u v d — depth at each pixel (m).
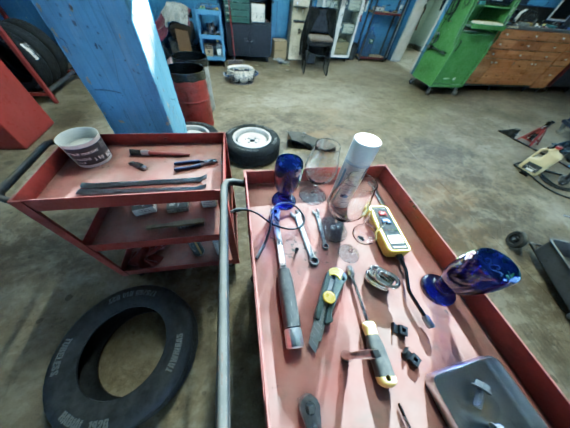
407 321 0.413
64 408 0.723
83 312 1.067
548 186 2.079
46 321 1.030
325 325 0.398
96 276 1.188
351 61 4.520
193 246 1.090
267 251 0.491
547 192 2.014
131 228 0.946
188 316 0.951
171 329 0.902
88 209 1.483
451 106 3.266
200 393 0.902
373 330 0.376
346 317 0.410
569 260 1.409
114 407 0.737
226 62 3.840
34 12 2.750
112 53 0.765
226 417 0.273
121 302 0.955
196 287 1.190
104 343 0.970
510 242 1.538
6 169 1.676
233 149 1.811
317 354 0.367
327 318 0.386
